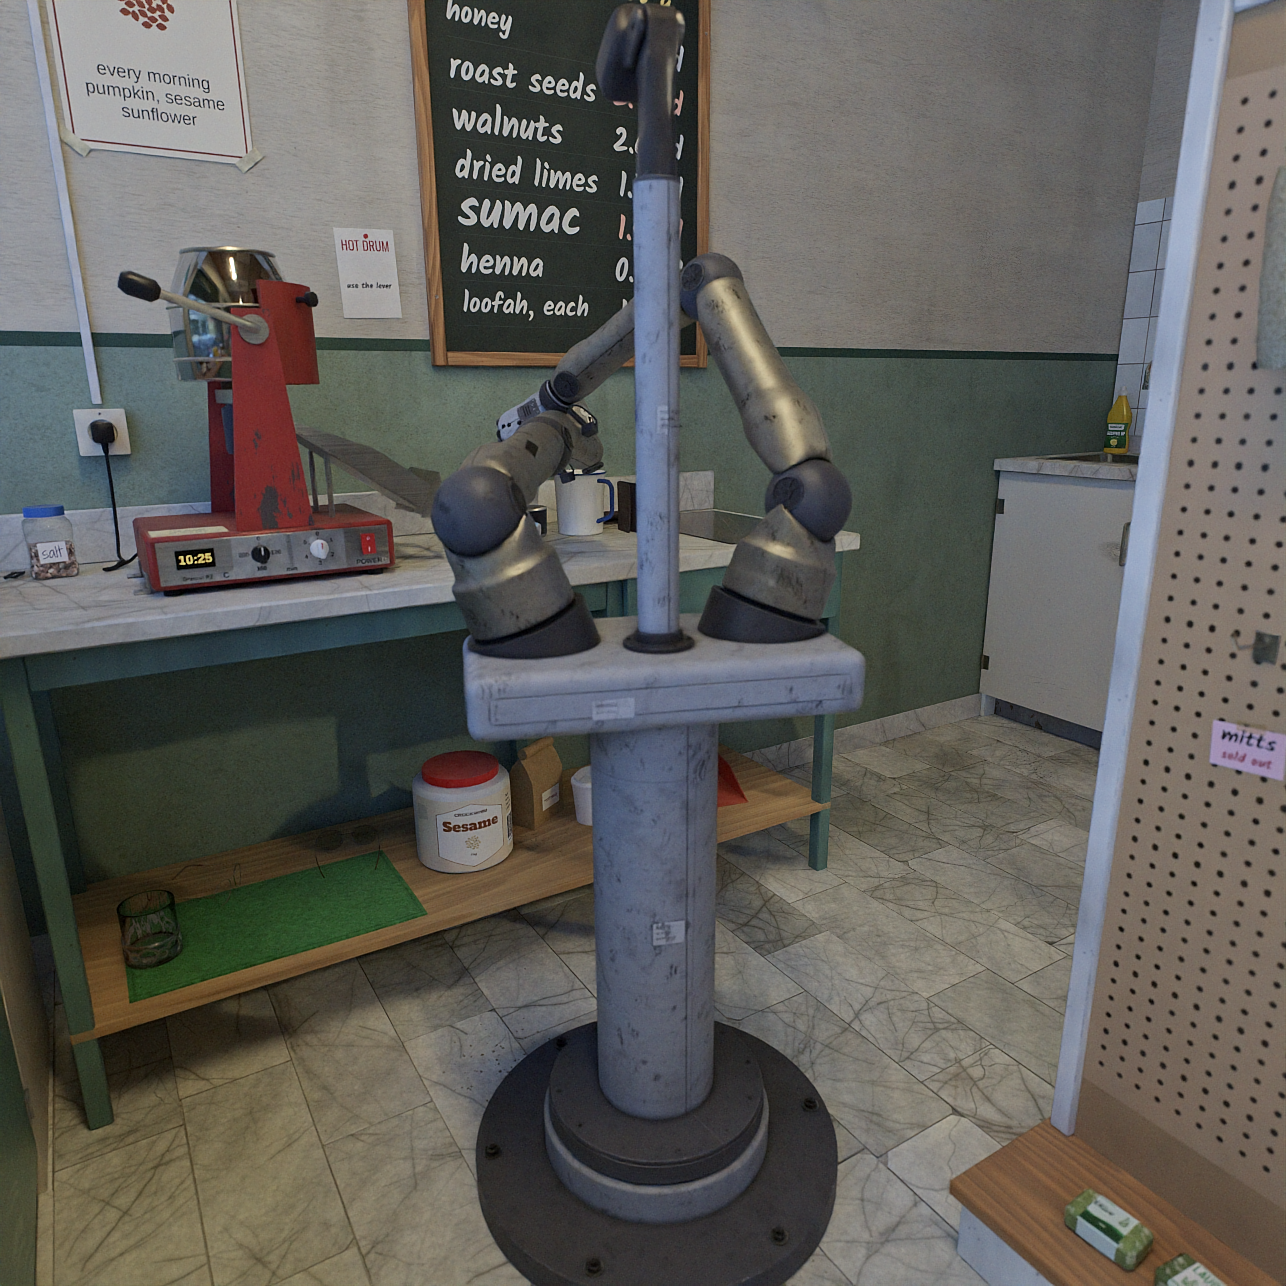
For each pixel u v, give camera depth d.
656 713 1.077
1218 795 1.040
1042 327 2.997
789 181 2.366
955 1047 1.628
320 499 1.921
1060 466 2.812
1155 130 3.026
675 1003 1.241
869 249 2.552
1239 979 1.050
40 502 1.681
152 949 1.557
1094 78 2.864
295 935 1.657
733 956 1.896
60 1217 1.307
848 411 2.645
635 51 0.979
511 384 2.099
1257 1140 1.060
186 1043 1.655
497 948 1.930
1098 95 2.891
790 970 1.848
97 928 1.693
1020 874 2.204
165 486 1.781
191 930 1.676
